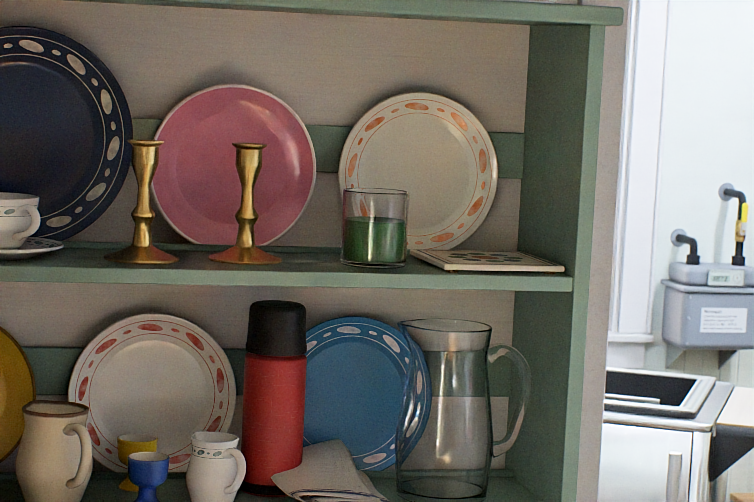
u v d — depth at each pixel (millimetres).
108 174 2195
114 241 2240
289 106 2269
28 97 2174
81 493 2091
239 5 1986
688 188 5647
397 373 2318
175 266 2049
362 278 2074
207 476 2097
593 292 2369
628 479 4147
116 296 2249
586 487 2400
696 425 4088
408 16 2135
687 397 4313
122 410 2243
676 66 5589
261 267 2078
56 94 2181
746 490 5818
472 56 2314
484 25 2313
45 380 2226
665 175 5624
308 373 2293
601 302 2373
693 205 5658
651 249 5626
